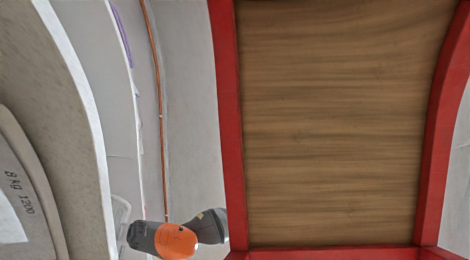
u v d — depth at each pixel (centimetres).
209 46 188.9
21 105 40.9
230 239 44.4
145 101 168.2
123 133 113.4
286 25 38.0
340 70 39.7
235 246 44.7
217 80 37.2
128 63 107.3
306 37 38.4
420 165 44.0
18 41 39.1
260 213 46.3
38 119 41.2
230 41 35.8
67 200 44.6
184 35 187.5
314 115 41.6
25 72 39.8
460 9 37.4
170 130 206.0
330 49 38.8
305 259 45.5
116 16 106.6
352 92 40.6
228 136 39.5
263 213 46.3
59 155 42.5
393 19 38.1
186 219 227.8
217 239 95.4
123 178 119.3
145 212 134.0
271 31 38.2
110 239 47.8
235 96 37.8
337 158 43.6
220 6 34.9
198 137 207.9
